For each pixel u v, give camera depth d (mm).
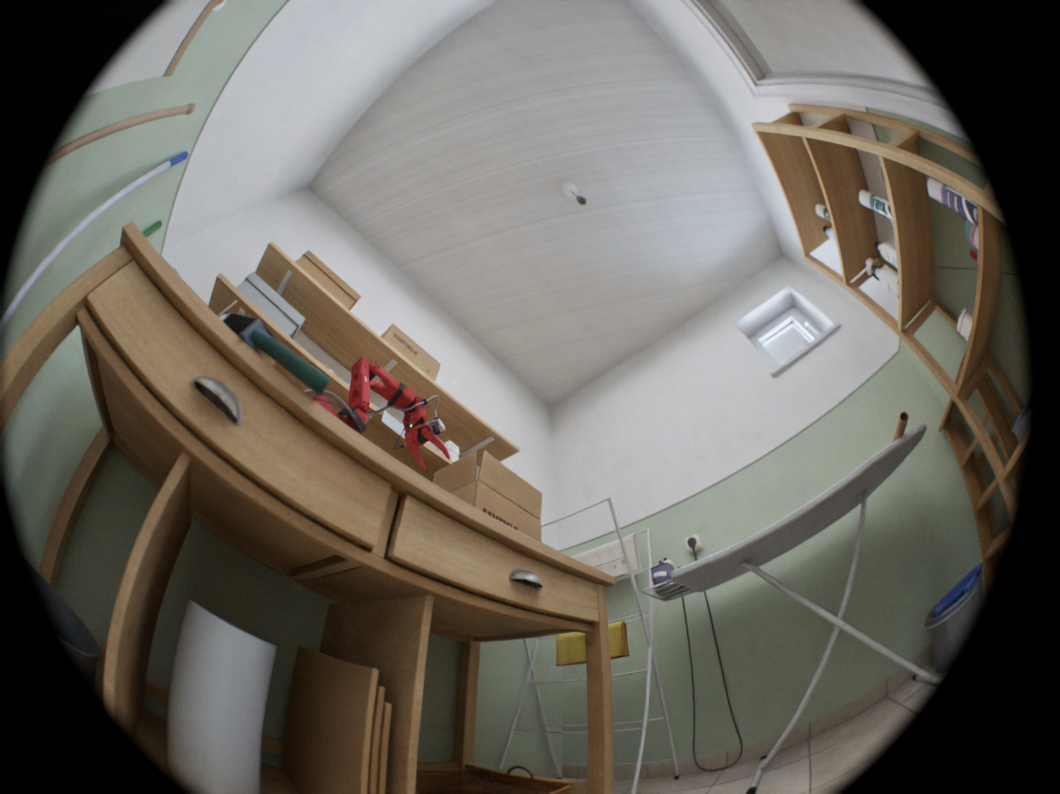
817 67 720
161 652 253
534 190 1706
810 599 723
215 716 142
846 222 686
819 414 1126
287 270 1027
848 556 692
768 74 661
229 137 612
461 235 1886
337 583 649
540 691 1079
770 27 660
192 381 320
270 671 296
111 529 307
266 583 644
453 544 572
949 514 326
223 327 378
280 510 378
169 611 351
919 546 413
